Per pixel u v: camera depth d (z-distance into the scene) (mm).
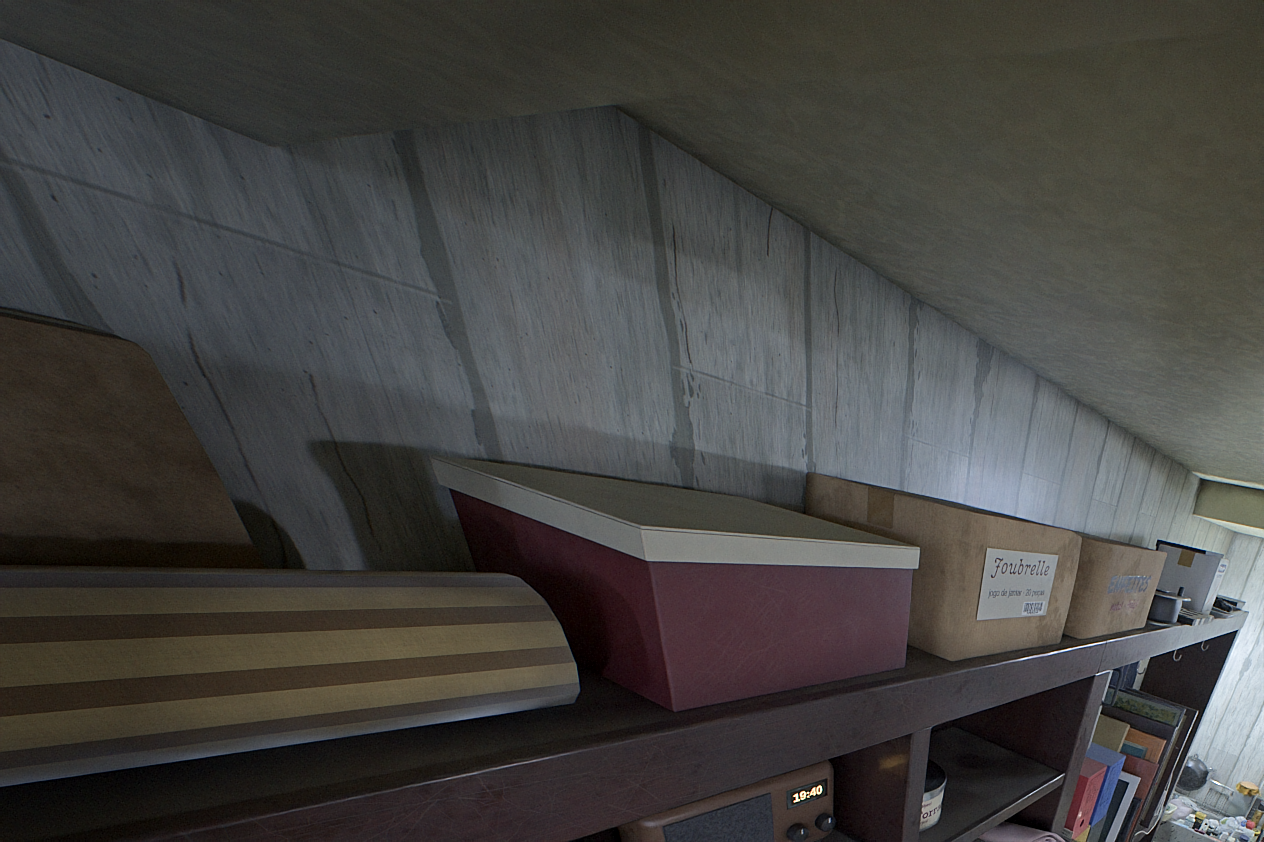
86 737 247
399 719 337
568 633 489
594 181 522
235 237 392
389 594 320
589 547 420
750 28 173
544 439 571
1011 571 784
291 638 285
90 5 252
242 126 361
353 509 488
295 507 462
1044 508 1399
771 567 476
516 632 360
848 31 165
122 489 297
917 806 805
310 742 328
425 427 502
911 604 762
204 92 320
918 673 687
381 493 497
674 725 439
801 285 709
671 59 196
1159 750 2141
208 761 297
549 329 539
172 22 250
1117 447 1573
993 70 363
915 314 861
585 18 185
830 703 564
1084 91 362
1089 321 778
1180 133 380
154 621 255
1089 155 425
